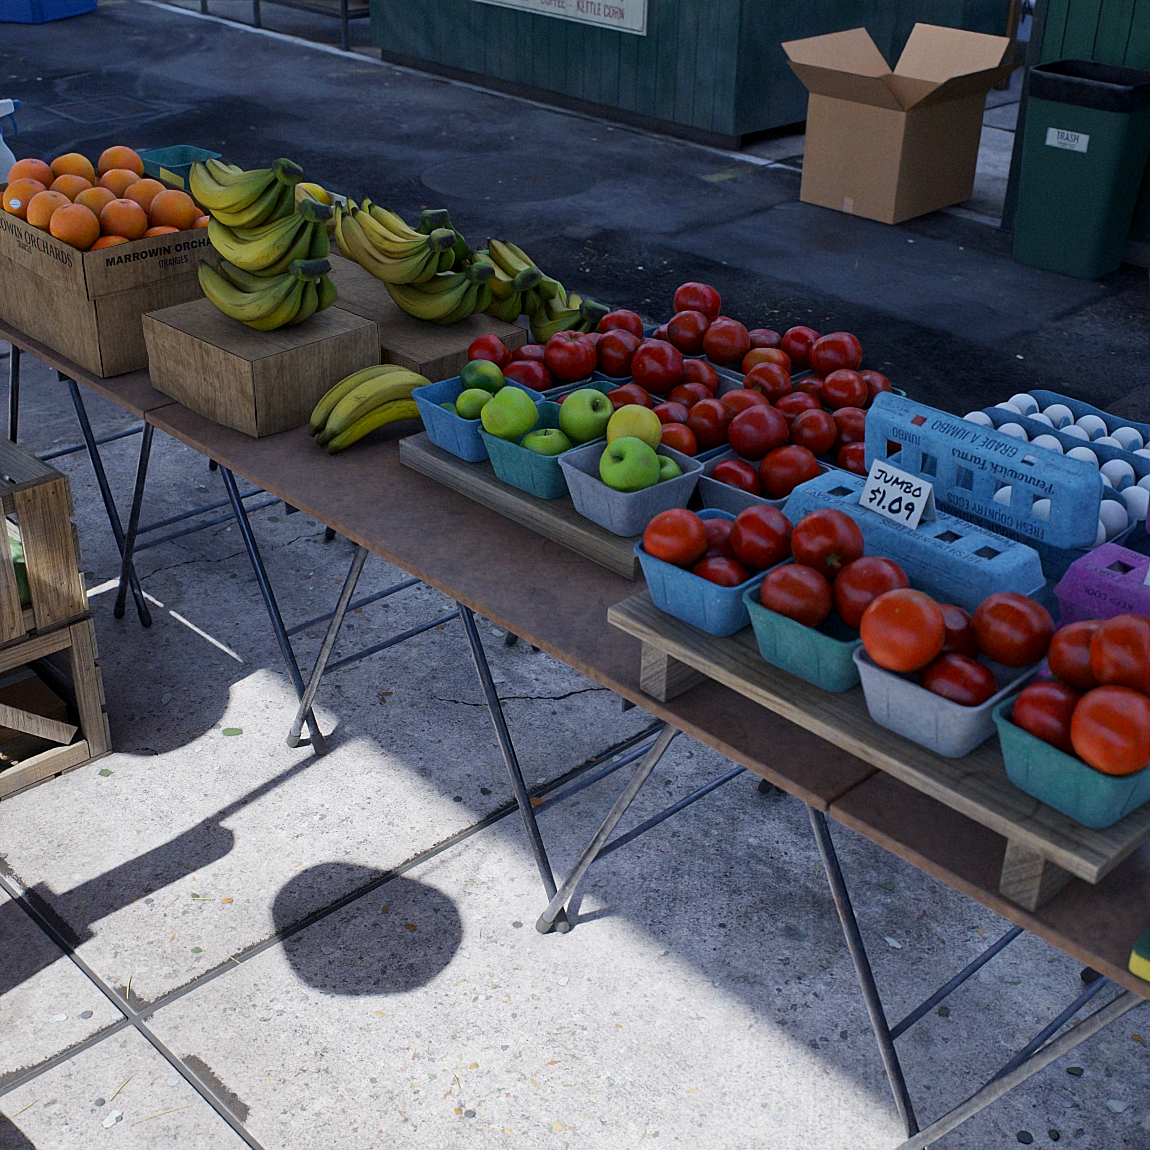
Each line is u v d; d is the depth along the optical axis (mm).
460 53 7861
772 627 1600
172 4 9787
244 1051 2253
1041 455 1789
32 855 2621
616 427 2017
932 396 4457
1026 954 2464
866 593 1576
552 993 2368
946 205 6154
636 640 1841
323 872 2599
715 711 1715
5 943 2436
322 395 2368
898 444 2104
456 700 3054
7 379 4423
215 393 2348
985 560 1720
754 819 2748
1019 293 5264
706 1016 2331
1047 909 1442
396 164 6547
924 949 2469
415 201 6072
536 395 2203
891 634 1465
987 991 2391
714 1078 2228
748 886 2592
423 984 2378
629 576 1964
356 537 2065
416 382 2291
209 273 2348
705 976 2406
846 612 1593
